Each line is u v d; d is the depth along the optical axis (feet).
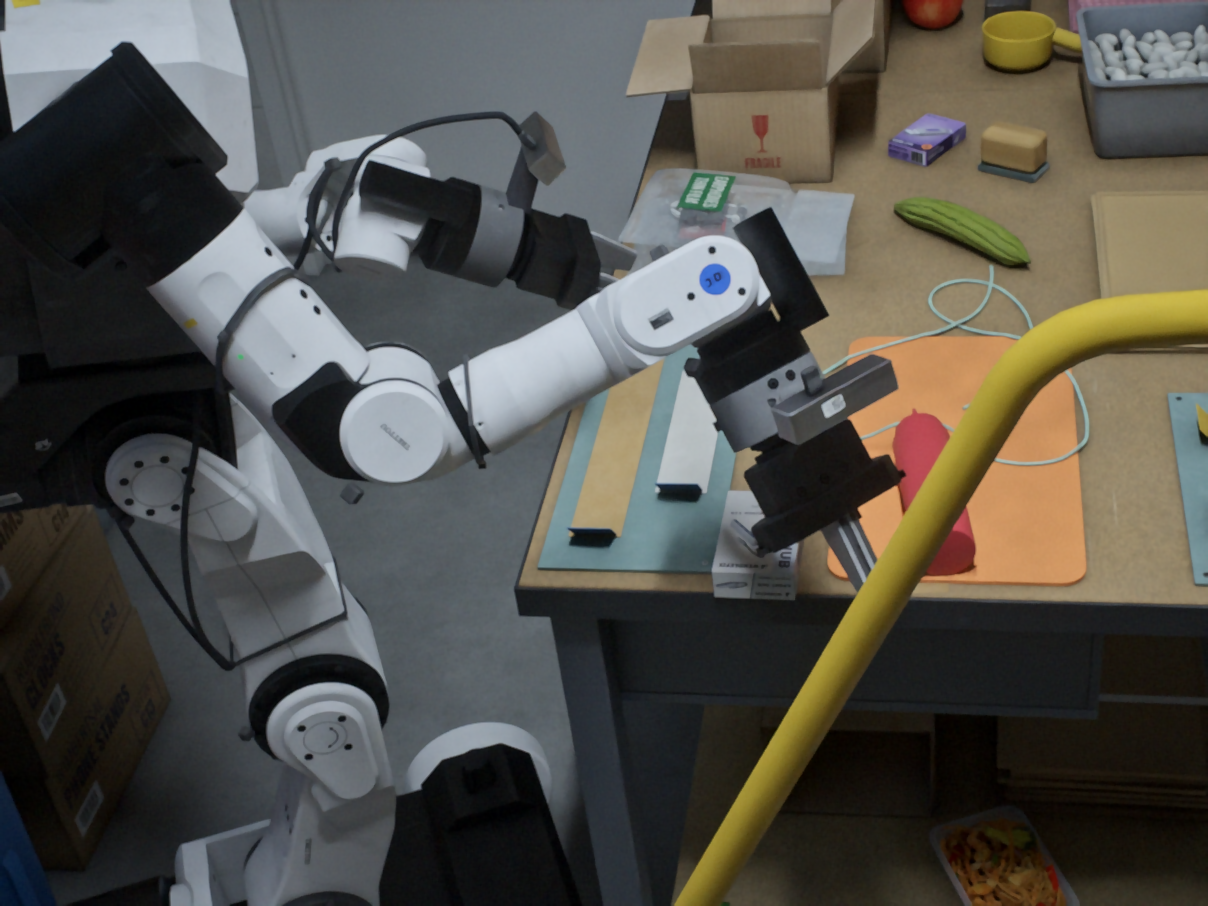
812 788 7.148
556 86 11.259
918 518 2.754
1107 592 4.727
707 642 5.322
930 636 5.159
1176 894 6.552
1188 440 5.189
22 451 4.917
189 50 4.215
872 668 5.278
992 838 6.663
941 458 2.706
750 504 5.042
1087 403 5.410
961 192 6.534
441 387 4.233
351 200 5.068
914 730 6.677
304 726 5.647
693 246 4.112
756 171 6.718
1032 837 6.601
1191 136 6.494
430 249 5.133
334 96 11.568
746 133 6.624
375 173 4.908
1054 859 6.743
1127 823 6.842
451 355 11.175
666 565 4.998
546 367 4.186
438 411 4.065
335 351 4.085
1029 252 6.146
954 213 6.180
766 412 4.158
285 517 5.291
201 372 4.935
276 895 6.288
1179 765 6.693
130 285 4.557
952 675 5.242
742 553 4.873
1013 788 6.874
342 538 9.794
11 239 3.823
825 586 4.871
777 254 4.240
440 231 5.089
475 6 11.004
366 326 11.571
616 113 11.310
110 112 3.810
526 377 4.183
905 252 6.238
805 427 3.918
